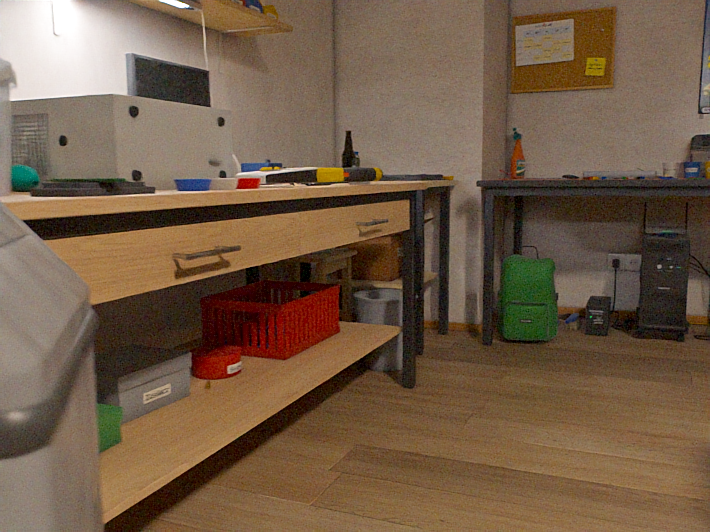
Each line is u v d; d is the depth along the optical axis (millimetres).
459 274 3326
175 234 1188
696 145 3264
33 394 427
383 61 3347
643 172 2915
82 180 1011
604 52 3483
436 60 3242
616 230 3575
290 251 1577
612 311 3463
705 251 3421
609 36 3465
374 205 2051
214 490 1675
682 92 3375
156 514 1558
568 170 3634
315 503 1604
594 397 2343
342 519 1528
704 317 3447
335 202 1781
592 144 3570
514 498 1620
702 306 3457
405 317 2426
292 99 3063
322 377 1863
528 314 3015
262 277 2772
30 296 519
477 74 3173
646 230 3247
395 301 2614
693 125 3373
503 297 3111
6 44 1698
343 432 2044
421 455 1872
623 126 3500
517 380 2543
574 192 2835
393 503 1600
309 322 2167
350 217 1889
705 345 3031
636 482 1698
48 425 431
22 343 430
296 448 1928
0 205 680
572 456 1857
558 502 1598
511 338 3055
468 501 1607
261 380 1834
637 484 1687
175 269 1193
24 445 419
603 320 3208
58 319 533
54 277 629
